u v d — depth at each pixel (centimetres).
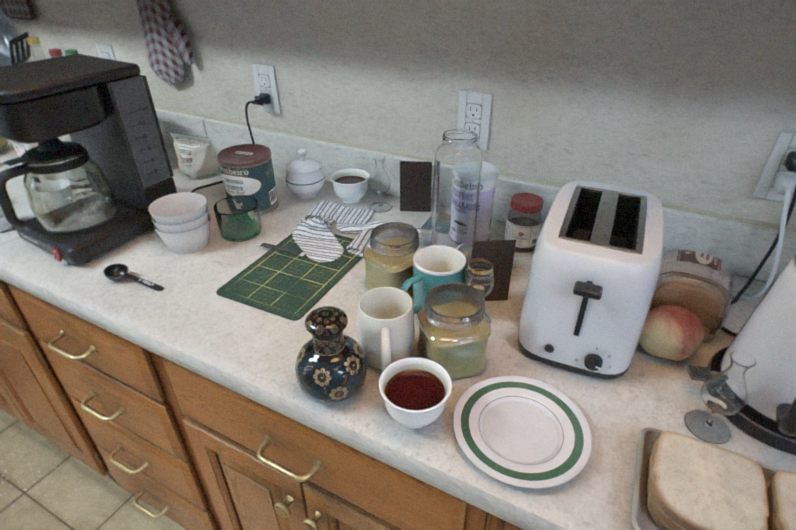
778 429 60.6
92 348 95.9
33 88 79.8
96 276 92.8
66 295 88.0
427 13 96.5
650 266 61.1
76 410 130.5
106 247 97.8
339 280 91.2
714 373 65.9
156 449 110.4
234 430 84.1
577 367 70.3
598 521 53.6
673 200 92.0
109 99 91.1
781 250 85.8
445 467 59.1
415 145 112.4
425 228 106.6
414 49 101.4
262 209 111.8
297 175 114.7
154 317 82.8
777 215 85.1
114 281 91.4
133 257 98.2
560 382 70.2
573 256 63.2
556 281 65.2
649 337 71.6
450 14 94.5
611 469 58.8
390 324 66.9
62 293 88.4
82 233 97.3
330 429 65.7
